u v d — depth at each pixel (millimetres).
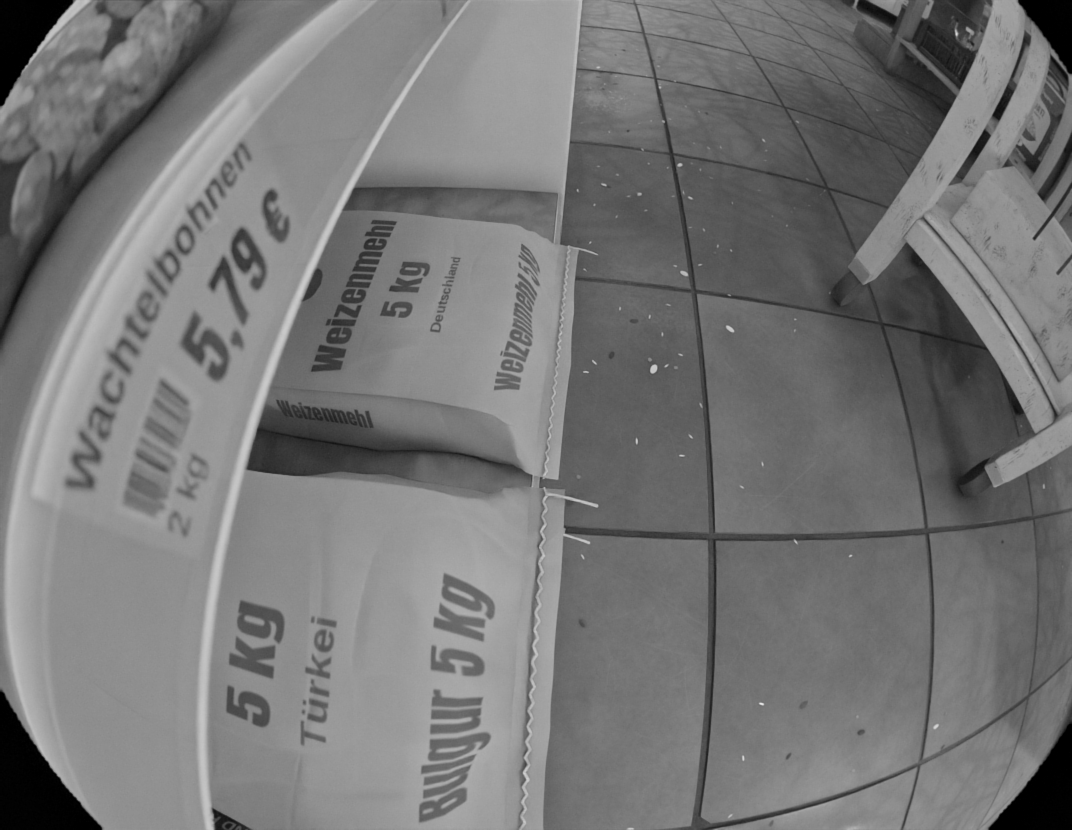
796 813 330
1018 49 171
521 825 178
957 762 317
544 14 350
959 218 418
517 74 414
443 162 524
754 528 483
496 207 543
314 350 345
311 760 151
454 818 156
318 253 86
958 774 305
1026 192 357
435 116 464
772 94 946
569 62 398
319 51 74
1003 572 445
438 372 343
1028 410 362
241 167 60
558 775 365
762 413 547
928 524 484
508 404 351
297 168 79
